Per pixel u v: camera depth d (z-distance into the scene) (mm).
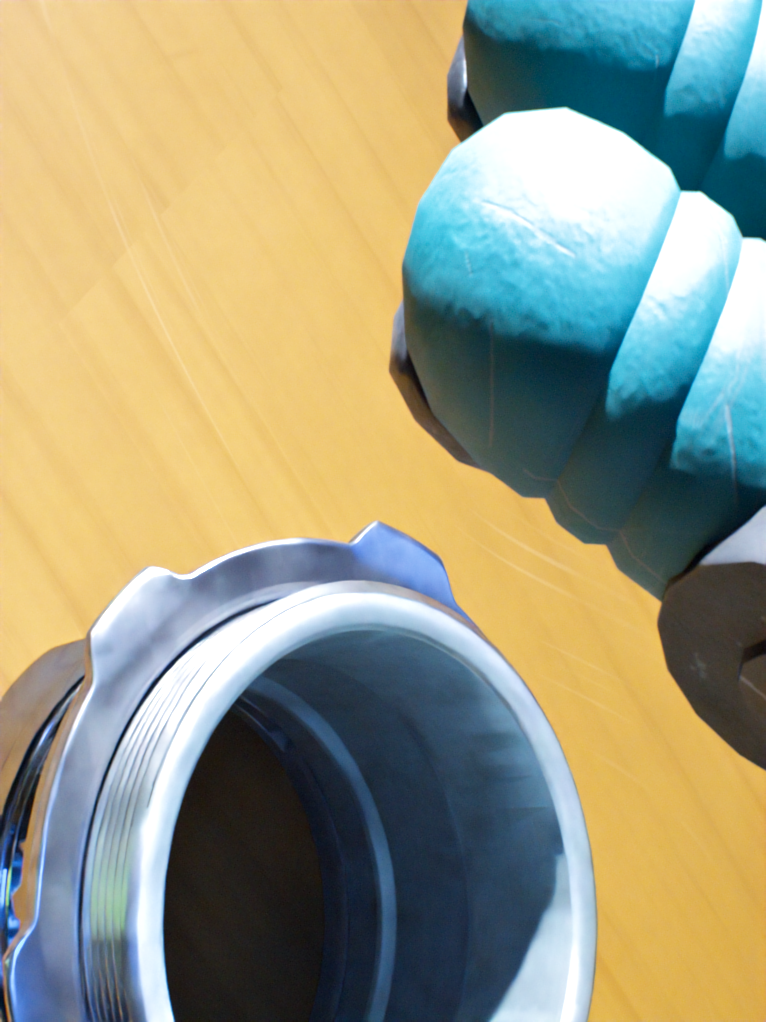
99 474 201
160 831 135
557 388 70
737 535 69
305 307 217
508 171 71
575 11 80
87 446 201
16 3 204
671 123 81
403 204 226
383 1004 186
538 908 158
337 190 222
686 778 236
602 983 225
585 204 69
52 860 142
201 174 213
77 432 201
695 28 81
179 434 207
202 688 139
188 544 205
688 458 69
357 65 226
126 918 134
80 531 199
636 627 235
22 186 201
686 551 71
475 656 151
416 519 221
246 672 141
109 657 147
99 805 146
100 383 203
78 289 203
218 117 215
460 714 160
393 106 227
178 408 207
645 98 81
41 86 204
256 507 210
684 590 71
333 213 221
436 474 223
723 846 238
